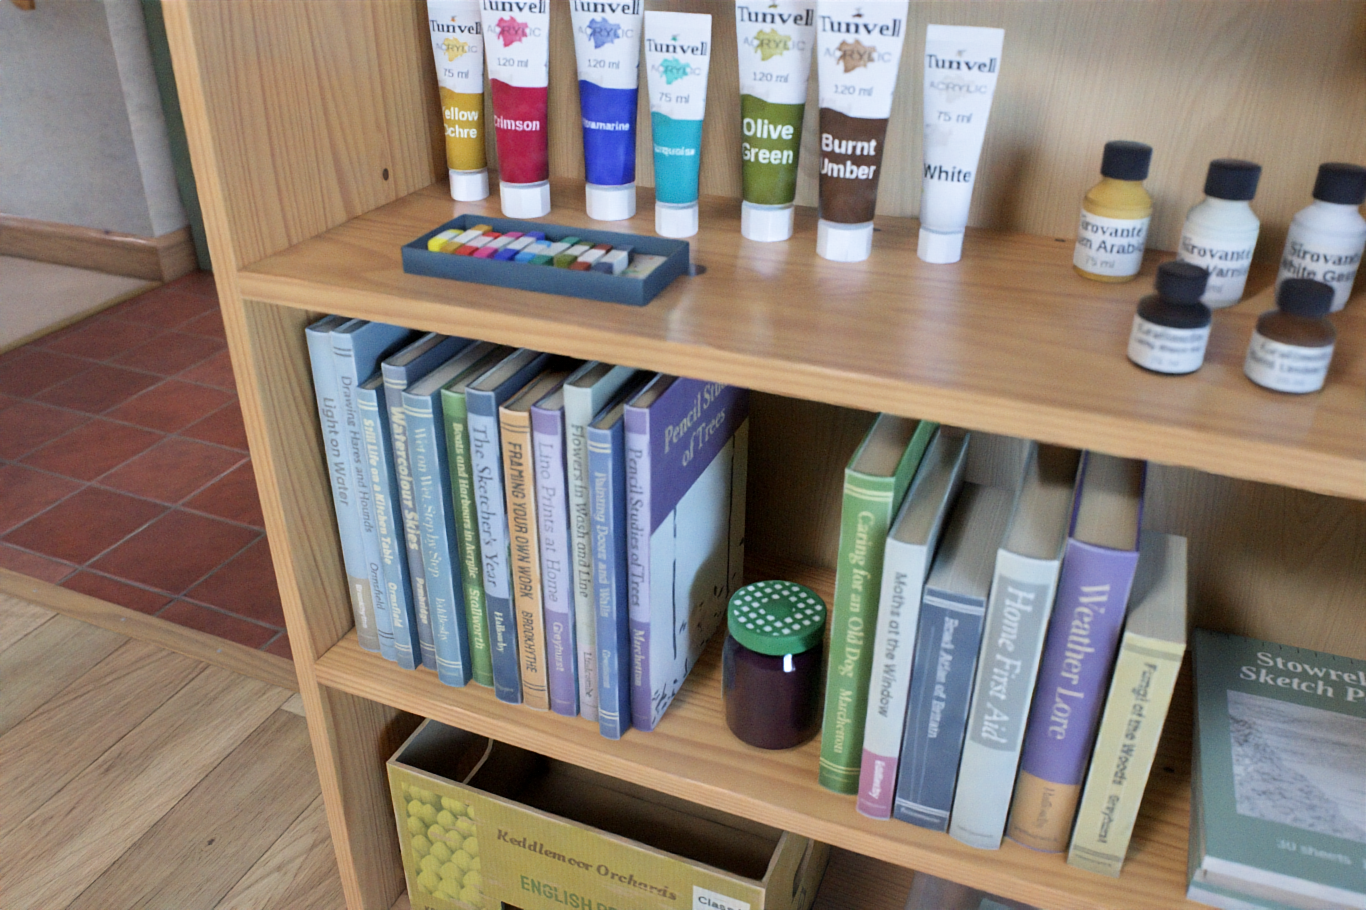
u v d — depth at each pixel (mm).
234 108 700
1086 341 632
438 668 865
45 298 2834
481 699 852
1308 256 663
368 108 822
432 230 745
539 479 742
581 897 923
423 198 875
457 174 863
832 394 601
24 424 2220
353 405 781
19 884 1234
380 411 773
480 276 702
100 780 1375
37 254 3075
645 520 733
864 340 630
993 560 680
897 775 743
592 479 713
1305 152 717
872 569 677
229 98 694
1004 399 566
